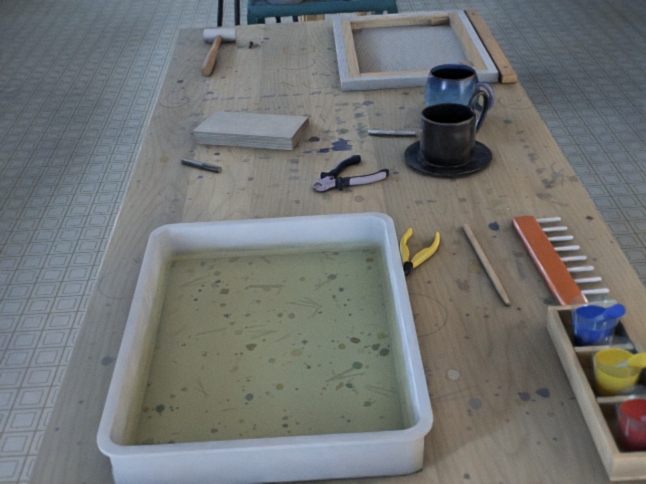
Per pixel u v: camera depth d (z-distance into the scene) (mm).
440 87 1469
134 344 941
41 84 3909
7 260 2645
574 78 3650
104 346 1026
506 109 1550
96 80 3917
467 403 912
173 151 1472
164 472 815
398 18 1959
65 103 3702
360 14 2794
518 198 1275
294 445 791
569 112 3359
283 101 1633
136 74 3956
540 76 3688
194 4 4855
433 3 4644
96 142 3346
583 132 3202
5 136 3438
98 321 1069
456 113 1392
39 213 2887
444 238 1192
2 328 2349
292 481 829
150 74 3947
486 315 1039
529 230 1171
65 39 4441
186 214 1285
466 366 962
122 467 811
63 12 4852
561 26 4222
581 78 3646
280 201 1304
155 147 1489
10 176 3133
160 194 1343
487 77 1654
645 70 3685
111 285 1135
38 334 2318
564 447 852
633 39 4015
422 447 823
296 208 1284
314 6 2168
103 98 3728
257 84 1714
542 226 1205
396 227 1223
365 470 822
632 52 3874
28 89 3865
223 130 1481
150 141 1511
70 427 911
